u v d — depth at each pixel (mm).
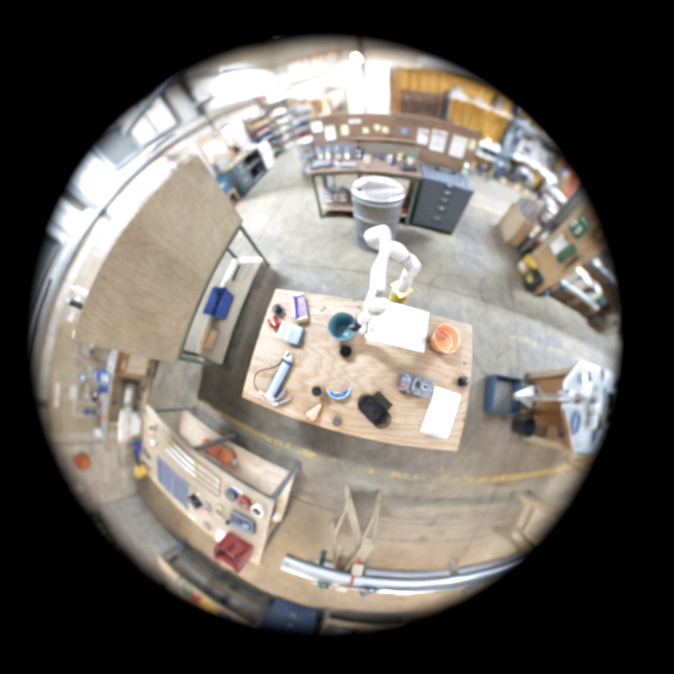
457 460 1292
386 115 1033
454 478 1229
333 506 1392
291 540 1278
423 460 1389
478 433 1322
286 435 1731
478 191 2321
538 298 1503
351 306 1165
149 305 911
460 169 1329
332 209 2361
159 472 1021
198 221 1119
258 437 1770
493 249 1882
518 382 1251
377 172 1538
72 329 943
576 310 1190
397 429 893
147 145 1046
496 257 1836
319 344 1130
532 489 781
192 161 774
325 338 1134
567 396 524
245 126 2635
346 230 2406
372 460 1501
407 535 1096
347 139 1493
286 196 3058
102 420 1331
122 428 931
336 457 1575
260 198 3260
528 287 1543
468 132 808
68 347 881
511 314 1578
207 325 2126
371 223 1699
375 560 1023
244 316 2272
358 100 2903
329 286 2157
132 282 734
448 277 1904
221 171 2719
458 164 1278
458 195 1411
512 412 1218
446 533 978
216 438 1646
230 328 2024
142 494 1671
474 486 1121
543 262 1261
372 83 2117
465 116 1478
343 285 2126
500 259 1813
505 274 1736
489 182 2384
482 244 1942
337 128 1353
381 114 1038
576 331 1128
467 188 1270
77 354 1042
